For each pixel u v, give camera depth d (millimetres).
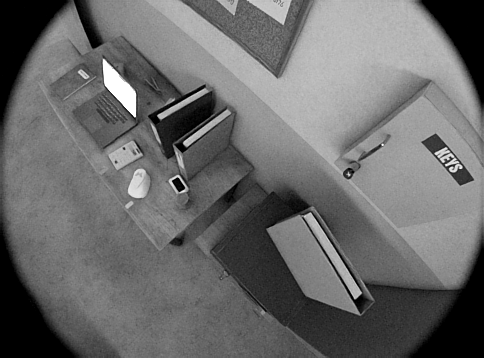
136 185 972
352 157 539
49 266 1424
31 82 1909
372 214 718
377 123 502
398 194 499
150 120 820
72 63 1208
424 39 320
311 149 742
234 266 765
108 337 1345
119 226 1627
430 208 449
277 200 880
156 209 1006
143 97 1204
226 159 1157
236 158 1170
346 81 493
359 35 403
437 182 401
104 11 1292
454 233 504
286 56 553
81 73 1179
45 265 1419
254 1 508
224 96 930
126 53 1297
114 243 1578
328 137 651
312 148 735
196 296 1554
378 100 464
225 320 1528
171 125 888
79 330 1316
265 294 749
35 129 1757
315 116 636
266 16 516
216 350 1444
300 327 1195
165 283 1548
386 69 408
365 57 424
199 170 1090
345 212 827
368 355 691
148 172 1061
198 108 937
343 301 522
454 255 540
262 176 1166
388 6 328
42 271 1398
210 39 748
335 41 448
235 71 768
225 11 597
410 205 490
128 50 1309
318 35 467
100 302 1418
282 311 737
